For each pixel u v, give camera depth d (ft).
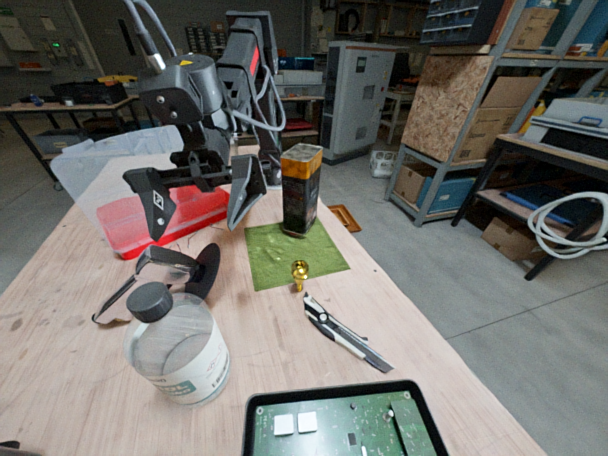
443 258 5.531
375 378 1.062
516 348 3.817
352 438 0.793
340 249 1.778
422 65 21.527
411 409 0.834
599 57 4.634
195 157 0.805
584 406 3.187
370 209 7.275
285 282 1.501
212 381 0.890
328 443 0.785
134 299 0.640
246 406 0.836
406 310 1.356
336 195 7.975
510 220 5.659
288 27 16.943
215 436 0.888
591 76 5.086
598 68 4.974
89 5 13.626
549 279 5.063
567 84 18.814
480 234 6.339
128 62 15.627
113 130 8.216
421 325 1.281
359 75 8.136
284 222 1.809
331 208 7.176
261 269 1.586
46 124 14.879
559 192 5.600
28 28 13.498
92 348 1.142
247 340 1.191
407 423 0.802
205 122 0.912
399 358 1.136
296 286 1.480
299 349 1.160
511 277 5.086
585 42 4.899
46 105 6.608
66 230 1.893
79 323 1.246
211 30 15.596
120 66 15.635
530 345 3.863
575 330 4.100
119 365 1.083
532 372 3.525
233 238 1.857
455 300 4.561
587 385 3.398
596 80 5.028
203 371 0.808
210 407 0.961
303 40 17.561
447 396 1.011
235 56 1.241
